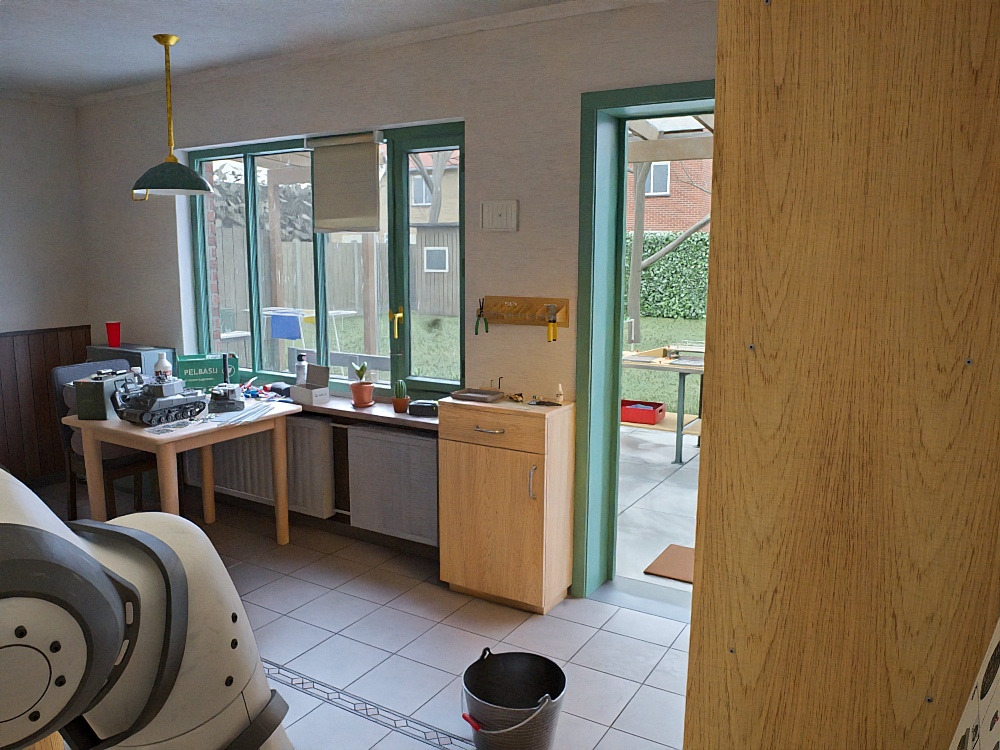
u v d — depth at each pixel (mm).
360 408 3886
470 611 3295
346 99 3748
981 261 672
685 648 2980
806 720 812
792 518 792
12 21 3193
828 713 798
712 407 821
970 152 665
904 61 682
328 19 3273
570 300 3266
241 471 4390
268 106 4028
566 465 3274
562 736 2430
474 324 3536
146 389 3485
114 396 3557
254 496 4359
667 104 2959
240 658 448
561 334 3310
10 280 4697
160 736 415
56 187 4894
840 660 785
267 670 2807
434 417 3682
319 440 4029
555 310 3294
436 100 3477
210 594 430
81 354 5142
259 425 3823
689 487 5050
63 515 4432
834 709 795
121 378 3699
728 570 836
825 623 788
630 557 3887
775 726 831
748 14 746
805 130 735
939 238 688
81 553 344
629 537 4162
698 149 6026
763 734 839
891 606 752
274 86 3987
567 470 3287
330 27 3392
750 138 762
